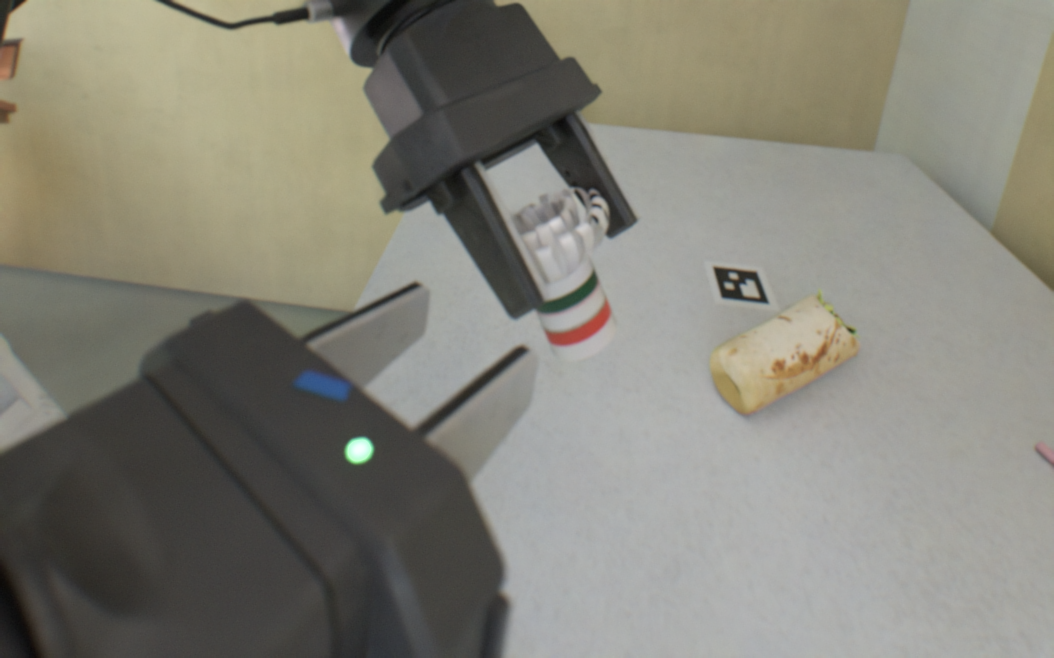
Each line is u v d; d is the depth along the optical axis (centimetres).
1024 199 85.9
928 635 38.3
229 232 149.1
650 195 87.4
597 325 25.1
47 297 148.1
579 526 43.0
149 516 11.6
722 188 91.0
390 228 144.8
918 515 45.6
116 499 11.9
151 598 10.3
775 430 51.7
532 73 27.2
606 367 56.8
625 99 131.5
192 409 14.1
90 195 150.0
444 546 12.1
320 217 145.8
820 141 130.0
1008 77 91.5
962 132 101.0
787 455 49.6
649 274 70.4
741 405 52.3
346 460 13.1
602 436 49.9
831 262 75.3
